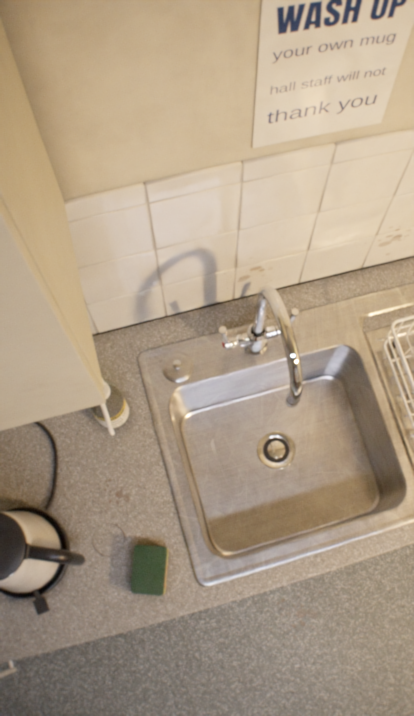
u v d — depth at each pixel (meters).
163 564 1.257
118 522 1.307
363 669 2.078
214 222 1.148
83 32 0.683
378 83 0.920
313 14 0.757
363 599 2.156
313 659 2.079
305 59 0.830
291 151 1.024
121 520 1.309
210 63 0.791
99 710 1.970
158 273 1.266
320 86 0.891
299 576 1.300
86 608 1.245
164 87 0.807
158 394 1.399
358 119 0.991
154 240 1.144
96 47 0.709
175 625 2.082
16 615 1.228
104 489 1.326
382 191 1.219
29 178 0.601
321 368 1.575
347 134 1.025
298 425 1.578
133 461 1.350
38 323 0.587
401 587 2.178
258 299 1.212
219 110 0.882
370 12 0.779
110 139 0.869
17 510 1.278
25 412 0.800
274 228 1.234
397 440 1.407
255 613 2.115
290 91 0.884
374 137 1.046
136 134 0.876
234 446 1.550
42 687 1.977
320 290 1.512
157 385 1.406
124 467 1.345
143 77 0.779
